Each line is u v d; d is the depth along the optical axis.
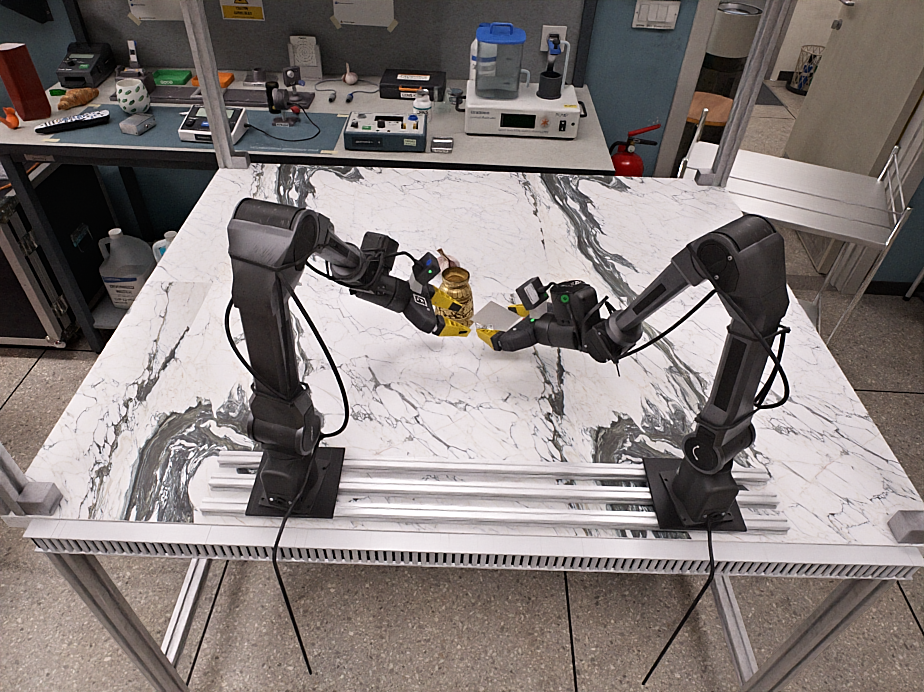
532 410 1.095
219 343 1.199
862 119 2.761
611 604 1.773
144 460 0.991
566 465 0.984
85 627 1.680
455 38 2.214
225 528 0.910
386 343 1.213
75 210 2.408
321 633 1.689
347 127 1.832
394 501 0.949
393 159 1.815
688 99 2.343
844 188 2.112
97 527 0.904
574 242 1.500
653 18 2.159
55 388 2.323
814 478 1.003
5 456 0.865
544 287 1.029
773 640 1.709
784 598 1.799
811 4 4.688
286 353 0.732
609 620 1.739
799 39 4.857
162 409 1.071
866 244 1.877
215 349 1.186
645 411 1.101
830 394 1.145
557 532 0.918
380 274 1.024
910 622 1.755
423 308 1.064
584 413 1.093
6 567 1.798
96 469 0.976
